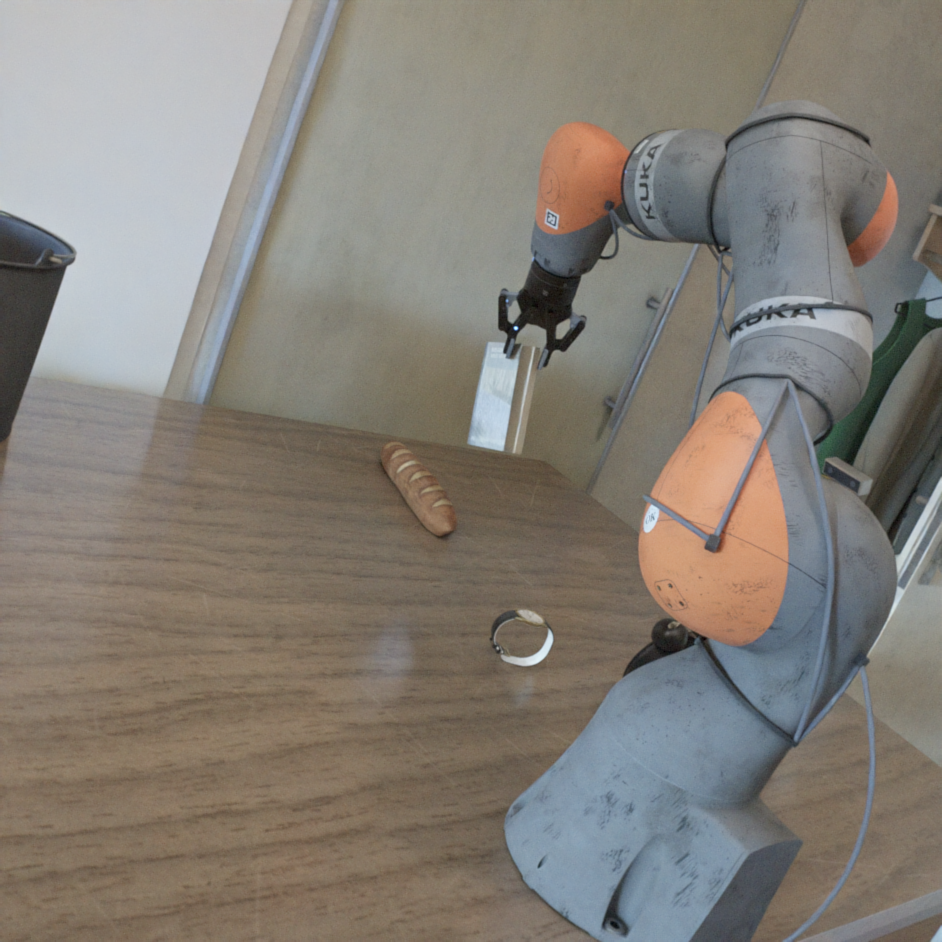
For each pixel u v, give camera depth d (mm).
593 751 961
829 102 2528
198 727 986
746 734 902
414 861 925
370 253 2006
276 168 1828
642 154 1216
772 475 861
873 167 1024
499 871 957
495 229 2131
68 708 933
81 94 1618
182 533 1352
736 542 840
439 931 852
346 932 811
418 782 1042
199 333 1940
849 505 874
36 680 952
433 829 980
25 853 754
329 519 1585
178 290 1863
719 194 1155
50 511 1265
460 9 1865
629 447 2718
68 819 805
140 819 839
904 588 2029
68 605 1090
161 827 840
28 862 747
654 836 912
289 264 1927
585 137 1324
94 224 1727
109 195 1718
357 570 1455
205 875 809
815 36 2404
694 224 1185
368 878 881
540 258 1444
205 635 1144
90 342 1819
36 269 1266
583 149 1320
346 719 1099
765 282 975
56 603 1084
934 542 2002
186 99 1711
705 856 892
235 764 956
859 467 2643
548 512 2035
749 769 907
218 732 991
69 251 1385
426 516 1697
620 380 2522
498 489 2049
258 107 1799
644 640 1616
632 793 919
